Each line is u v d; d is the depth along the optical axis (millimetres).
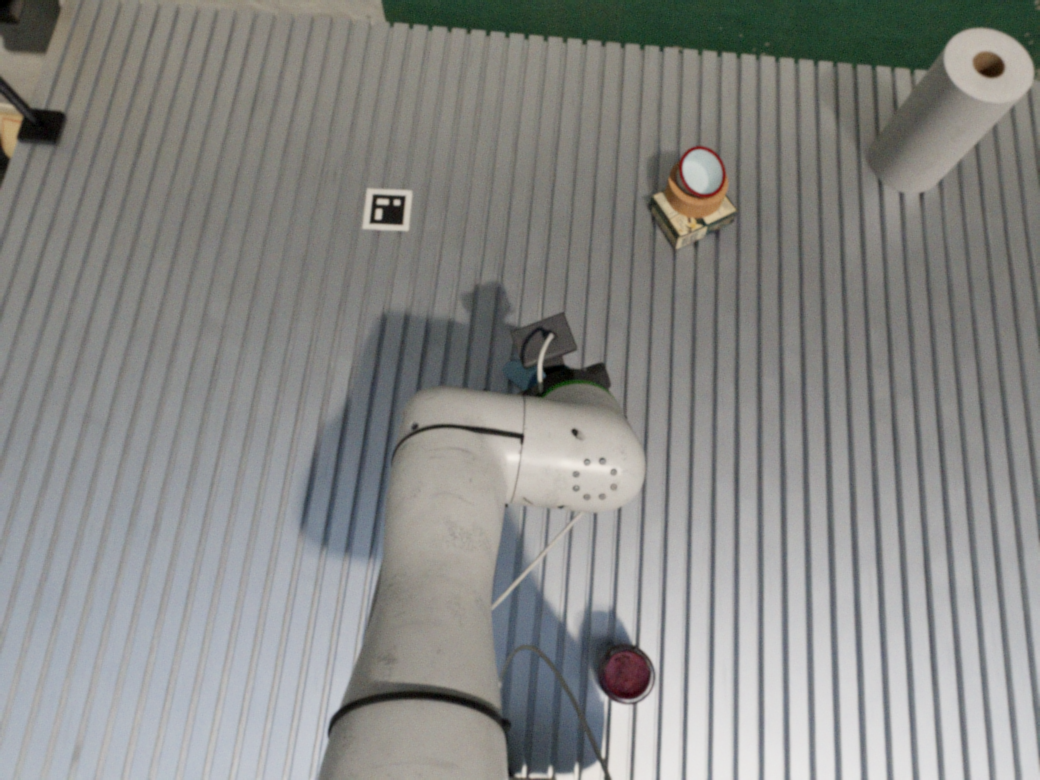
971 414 1135
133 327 1146
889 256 1210
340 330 1161
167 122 1258
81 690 989
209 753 979
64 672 995
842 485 1097
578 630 1028
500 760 480
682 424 1118
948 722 1006
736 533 1085
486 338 1150
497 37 1317
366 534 1059
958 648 1038
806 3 1377
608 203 1225
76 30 1299
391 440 1112
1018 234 1228
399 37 1312
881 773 985
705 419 1121
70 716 980
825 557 1066
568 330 857
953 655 1031
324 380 1124
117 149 1238
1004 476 1108
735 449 1121
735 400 1144
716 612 1040
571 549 1060
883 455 1112
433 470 621
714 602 1045
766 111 1286
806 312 1177
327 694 1007
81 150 1229
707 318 1170
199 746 973
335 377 1126
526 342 860
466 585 559
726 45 1488
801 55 1501
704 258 1201
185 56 1298
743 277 1192
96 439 1088
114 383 1114
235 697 992
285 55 1302
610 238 1220
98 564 1049
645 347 1153
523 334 860
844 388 1142
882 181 1249
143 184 1213
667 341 1157
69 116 1247
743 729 996
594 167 1259
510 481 675
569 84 1292
